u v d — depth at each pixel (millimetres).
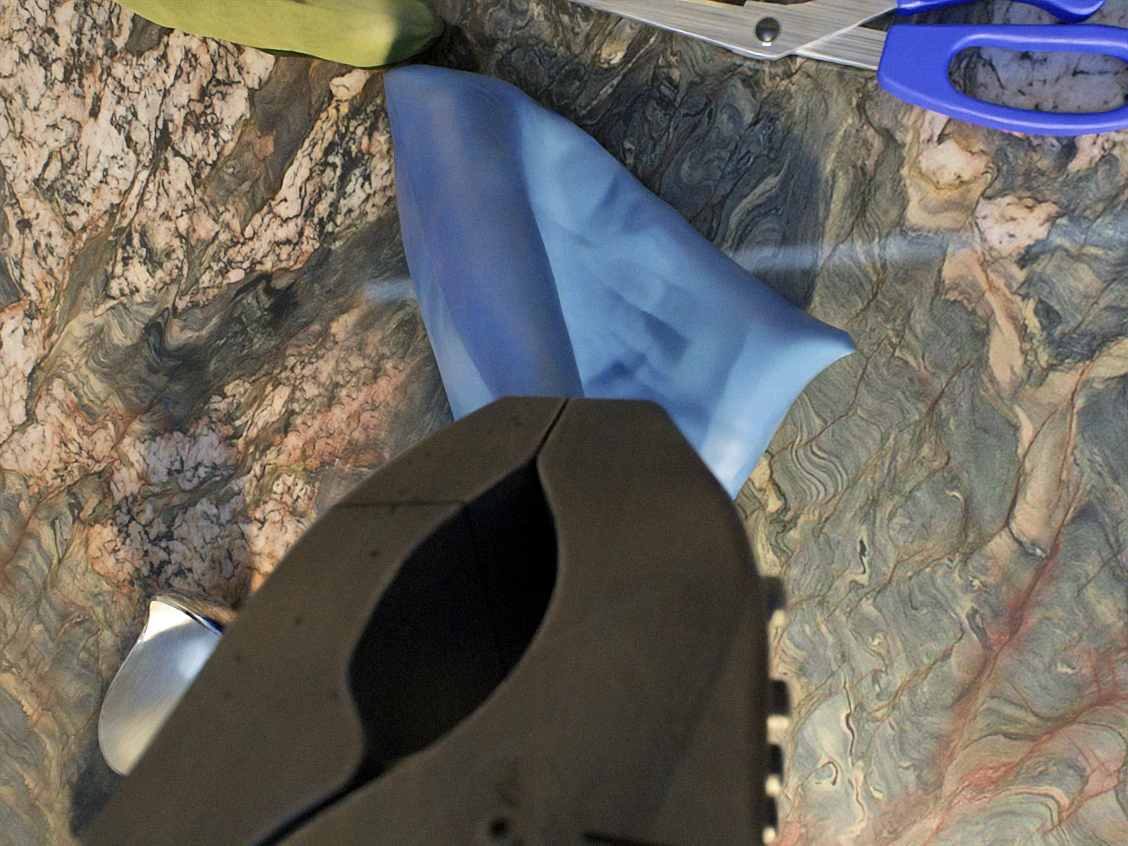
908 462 263
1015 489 255
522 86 286
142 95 327
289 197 313
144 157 329
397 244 303
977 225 252
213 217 323
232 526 332
